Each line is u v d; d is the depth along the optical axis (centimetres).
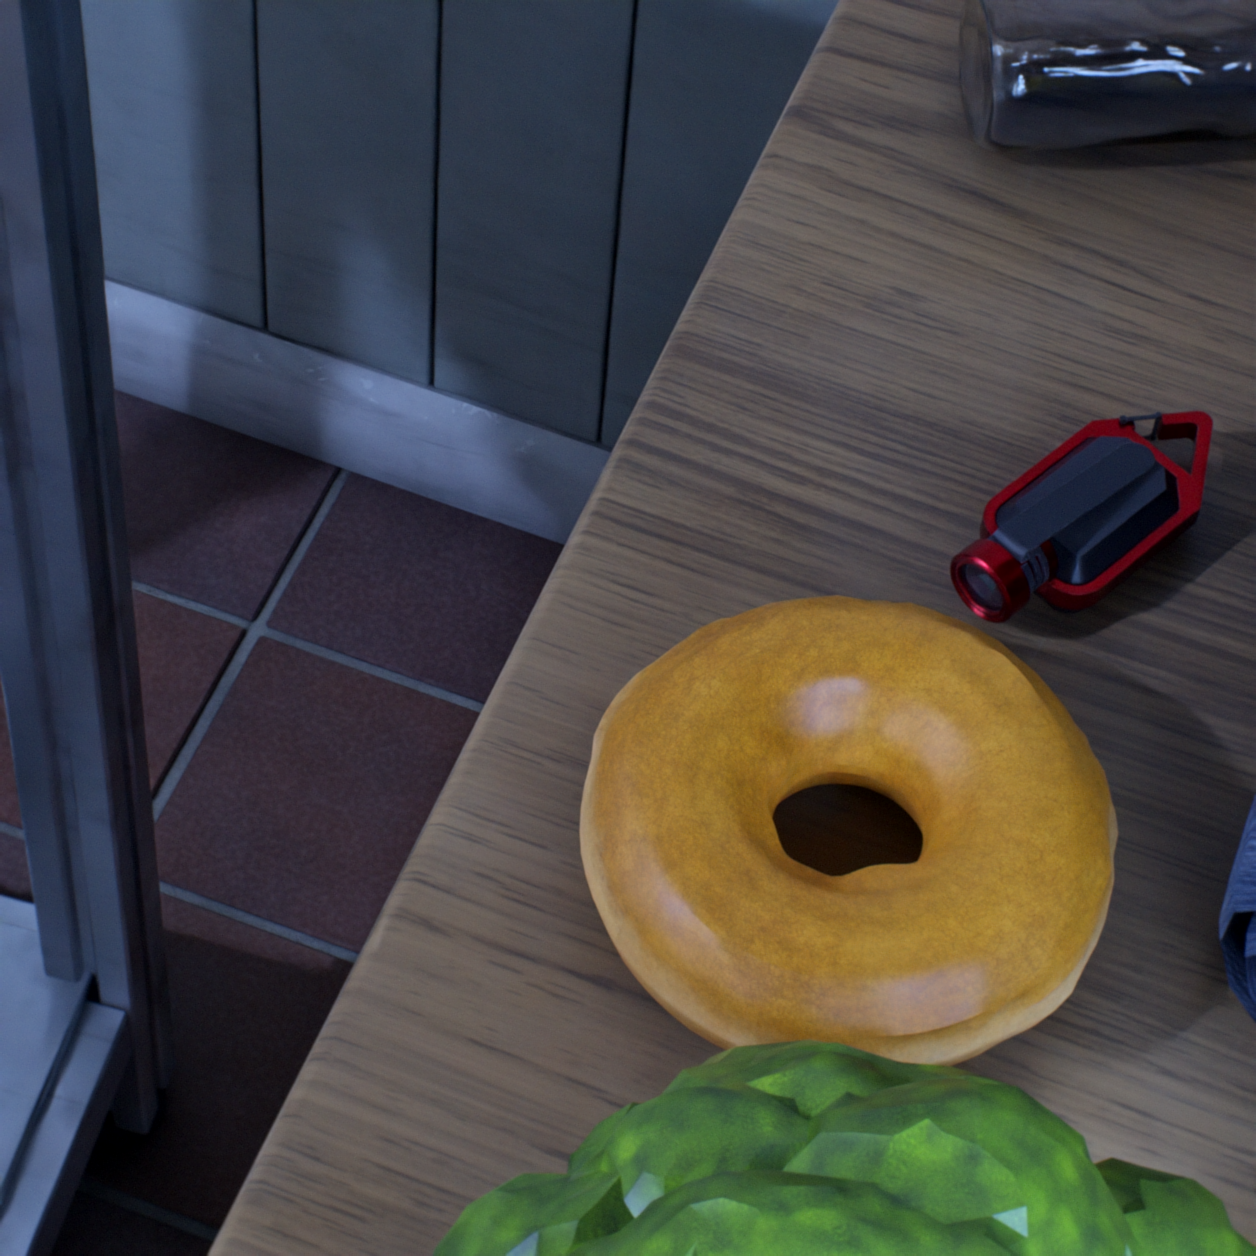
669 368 78.3
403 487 189.1
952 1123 53.0
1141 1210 54.6
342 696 181.2
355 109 169.2
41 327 117.8
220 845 175.6
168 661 181.7
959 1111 53.2
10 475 125.1
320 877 174.9
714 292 79.7
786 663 69.6
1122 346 79.7
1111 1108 68.4
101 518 130.0
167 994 160.4
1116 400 78.7
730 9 155.3
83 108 114.1
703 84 159.5
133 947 151.2
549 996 68.9
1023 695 69.6
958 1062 67.6
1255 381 79.4
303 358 185.0
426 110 167.4
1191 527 76.8
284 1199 66.0
